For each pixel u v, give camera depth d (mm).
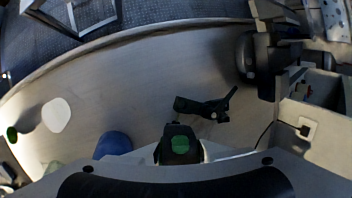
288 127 364
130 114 215
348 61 376
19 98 119
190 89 244
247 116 328
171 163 102
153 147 110
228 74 270
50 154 164
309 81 577
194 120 263
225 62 261
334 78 349
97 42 159
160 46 208
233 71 274
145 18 955
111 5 823
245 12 1298
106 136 184
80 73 170
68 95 168
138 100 215
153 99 223
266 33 195
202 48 235
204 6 1103
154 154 102
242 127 330
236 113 306
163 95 228
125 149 166
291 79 484
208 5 1115
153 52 206
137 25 948
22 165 121
